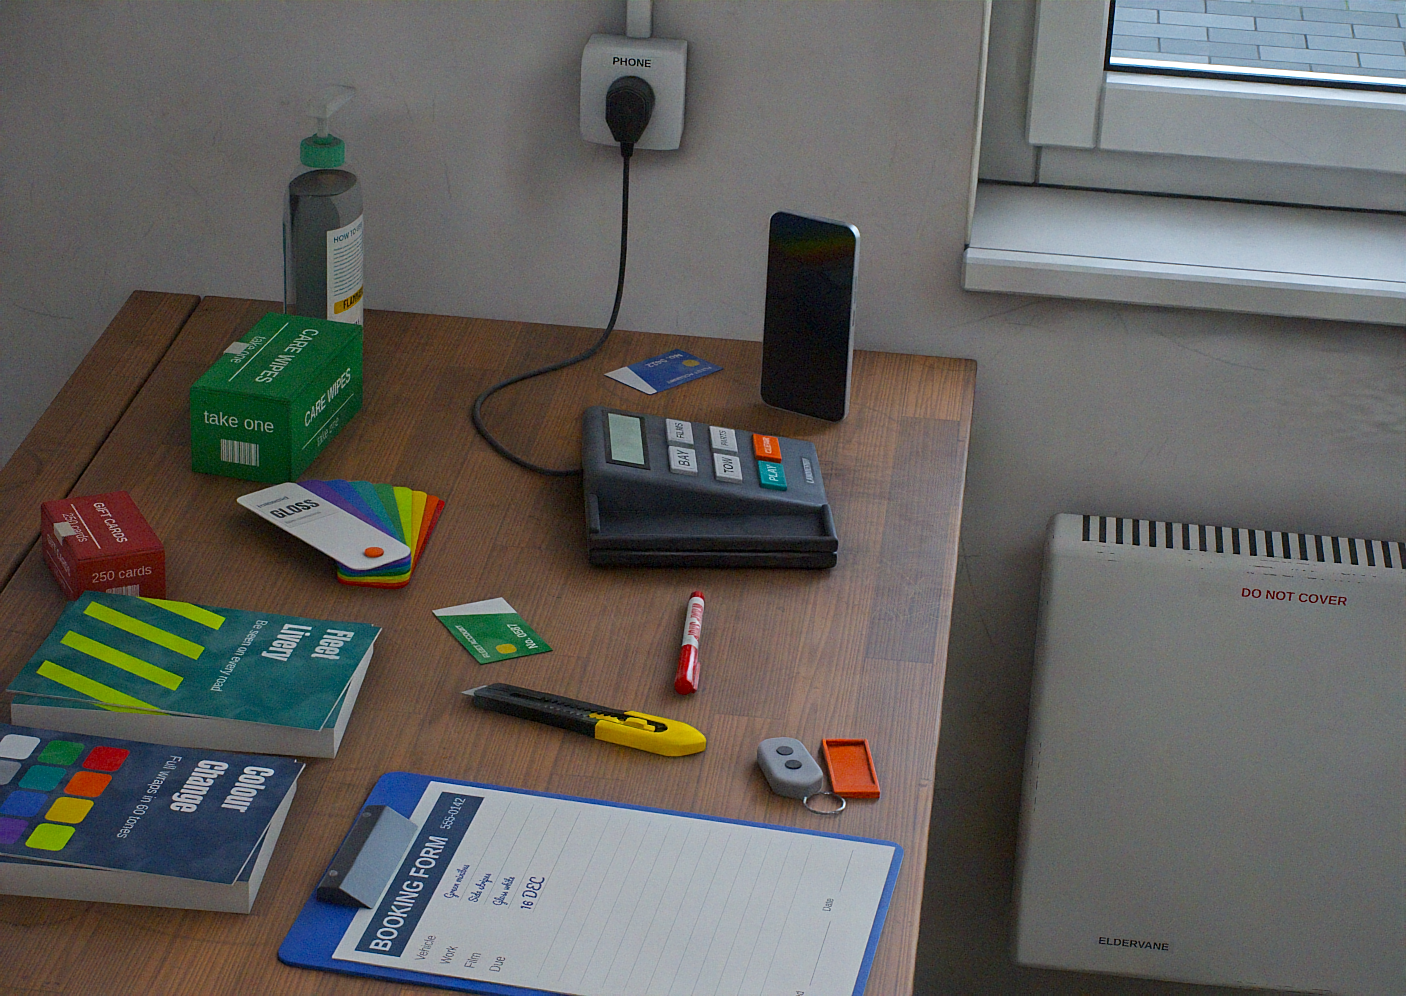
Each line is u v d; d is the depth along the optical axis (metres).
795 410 2.676
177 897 1.974
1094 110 2.894
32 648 2.264
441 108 2.814
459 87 2.805
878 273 2.830
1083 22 2.863
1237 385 2.834
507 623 2.324
